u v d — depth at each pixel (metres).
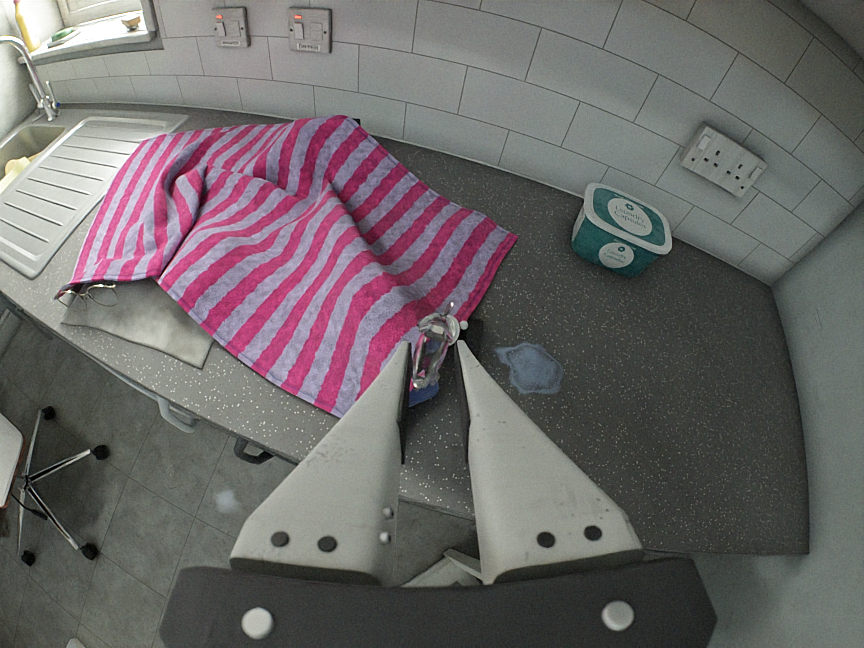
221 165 0.575
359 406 0.126
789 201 0.510
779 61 0.334
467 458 0.128
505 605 0.052
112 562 0.840
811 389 0.501
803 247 0.568
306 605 0.051
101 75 0.627
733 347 0.561
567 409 0.456
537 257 0.583
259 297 0.455
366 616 0.050
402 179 0.607
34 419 0.993
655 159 0.569
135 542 0.906
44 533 0.790
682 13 0.352
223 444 1.163
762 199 0.536
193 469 1.094
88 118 0.662
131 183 0.545
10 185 0.507
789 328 0.600
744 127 0.449
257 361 0.422
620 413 0.464
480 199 0.635
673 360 0.523
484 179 0.667
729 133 0.470
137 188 0.540
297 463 0.877
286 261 0.487
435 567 0.967
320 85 0.620
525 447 0.104
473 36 0.487
